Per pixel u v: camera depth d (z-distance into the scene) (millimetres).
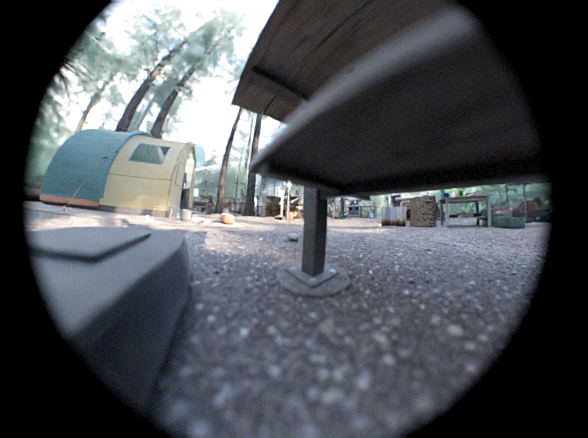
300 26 137
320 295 254
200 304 177
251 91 367
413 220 1466
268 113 503
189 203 3423
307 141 124
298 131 108
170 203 1690
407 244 608
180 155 1869
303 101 388
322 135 111
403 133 80
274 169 185
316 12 99
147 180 1389
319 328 153
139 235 156
